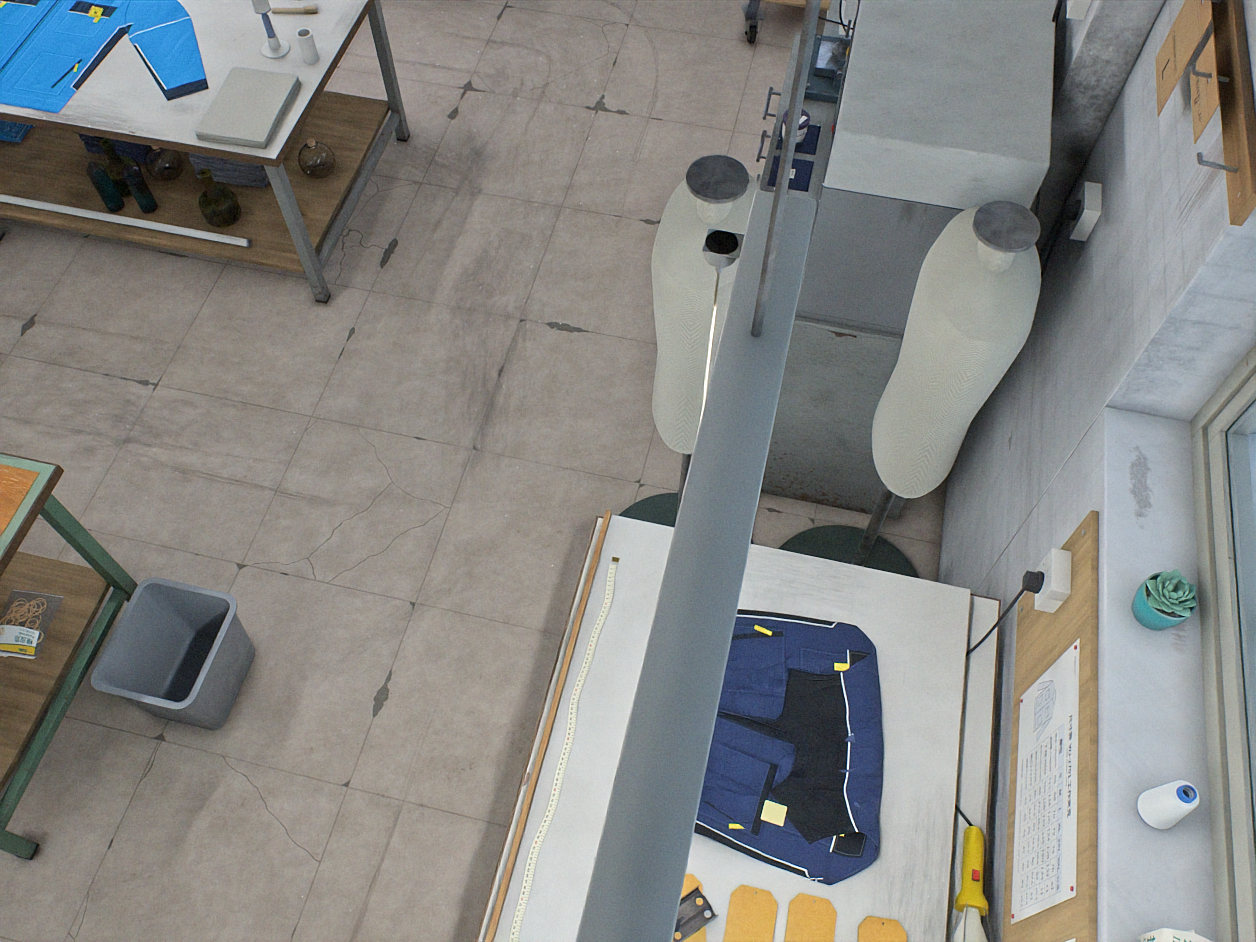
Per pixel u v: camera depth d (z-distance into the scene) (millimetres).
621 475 3310
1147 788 1555
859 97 2123
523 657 2998
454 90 4257
